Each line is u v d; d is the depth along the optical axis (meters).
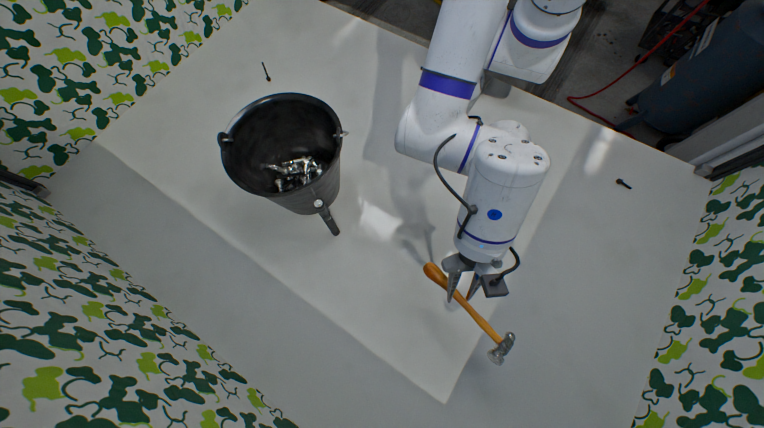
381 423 0.718
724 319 0.639
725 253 0.725
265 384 0.760
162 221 0.937
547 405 0.715
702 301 0.708
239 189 0.965
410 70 1.110
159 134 1.059
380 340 0.784
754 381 0.531
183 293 0.853
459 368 0.752
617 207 0.883
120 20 0.952
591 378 0.731
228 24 1.246
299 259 0.872
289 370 0.769
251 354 0.787
